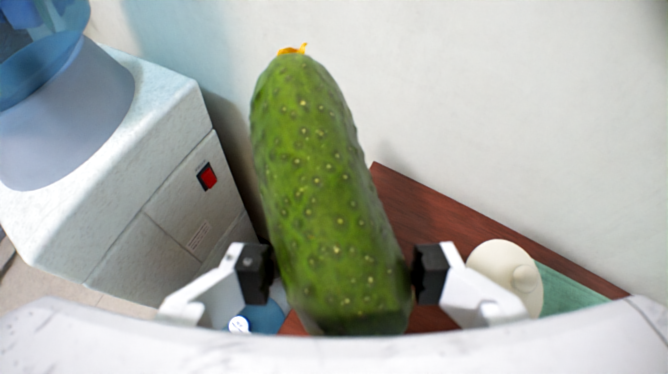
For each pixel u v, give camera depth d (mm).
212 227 577
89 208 262
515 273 167
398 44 246
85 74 245
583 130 207
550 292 288
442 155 328
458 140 299
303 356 51
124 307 927
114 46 489
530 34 177
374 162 364
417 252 97
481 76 229
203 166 456
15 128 193
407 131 327
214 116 518
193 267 565
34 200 230
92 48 261
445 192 377
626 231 250
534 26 171
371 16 235
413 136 328
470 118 269
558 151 238
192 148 408
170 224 431
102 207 281
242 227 736
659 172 181
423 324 264
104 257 314
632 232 245
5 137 191
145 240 382
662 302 286
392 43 248
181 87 338
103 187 273
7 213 215
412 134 327
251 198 779
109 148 277
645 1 109
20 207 222
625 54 142
